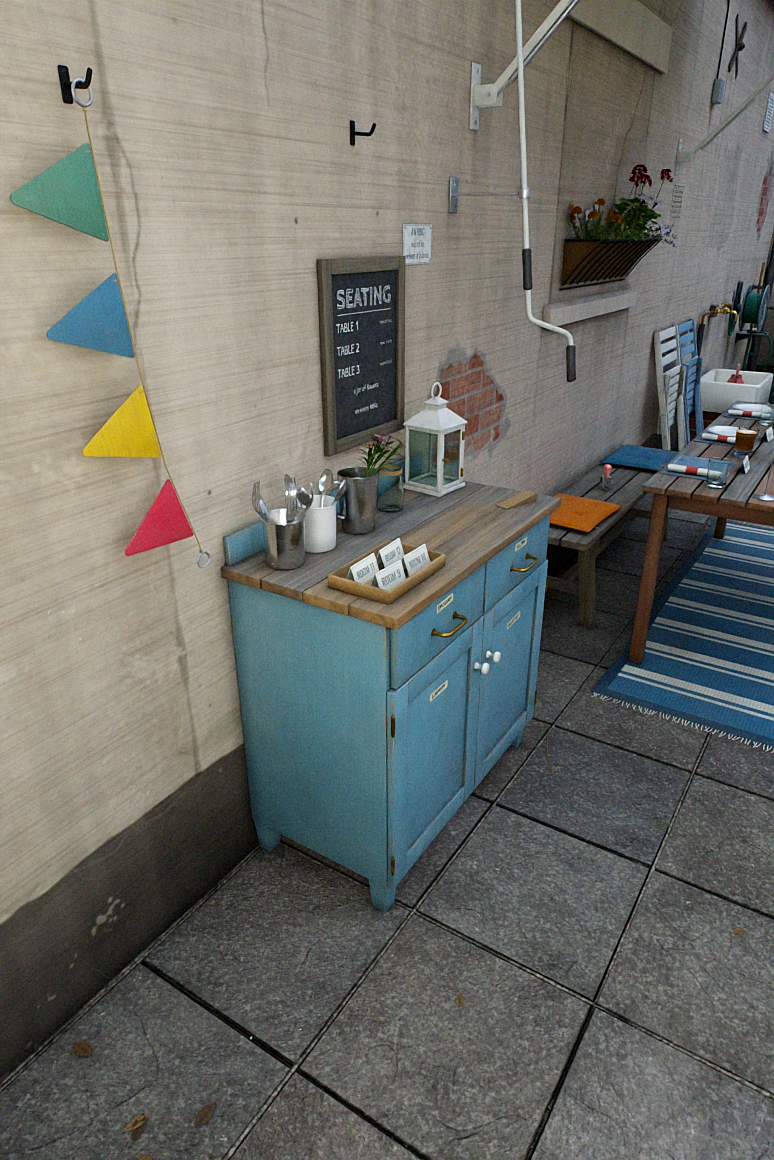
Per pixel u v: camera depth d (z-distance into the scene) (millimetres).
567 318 3055
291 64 1548
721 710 2685
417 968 1753
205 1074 1533
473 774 2119
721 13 3984
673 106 3672
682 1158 1393
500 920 1874
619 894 1947
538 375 3029
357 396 1998
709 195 4654
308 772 1840
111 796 1598
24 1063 1557
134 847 1694
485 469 2809
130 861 1693
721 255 5325
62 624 1394
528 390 2978
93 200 1210
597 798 2276
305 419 1852
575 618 3333
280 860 2054
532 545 2097
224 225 1498
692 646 3097
